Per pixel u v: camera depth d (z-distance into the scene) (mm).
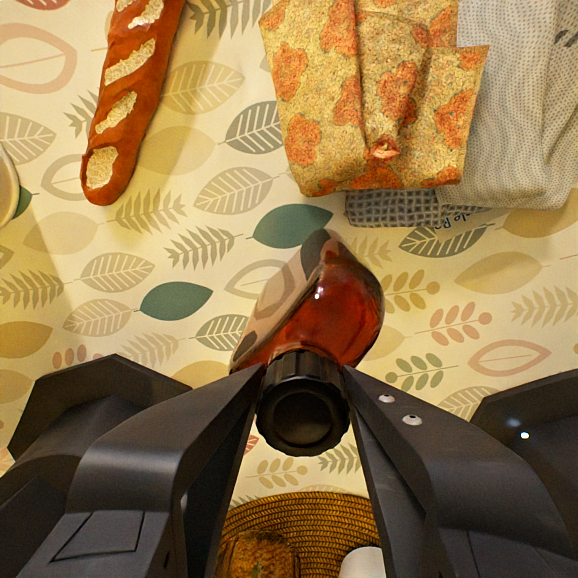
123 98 262
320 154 247
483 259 306
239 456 111
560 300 312
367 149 223
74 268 327
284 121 261
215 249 315
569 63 260
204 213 307
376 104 232
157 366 350
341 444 364
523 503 62
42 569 59
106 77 260
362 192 276
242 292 325
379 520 95
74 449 287
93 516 64
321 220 303
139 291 330
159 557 60
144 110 268
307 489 382
